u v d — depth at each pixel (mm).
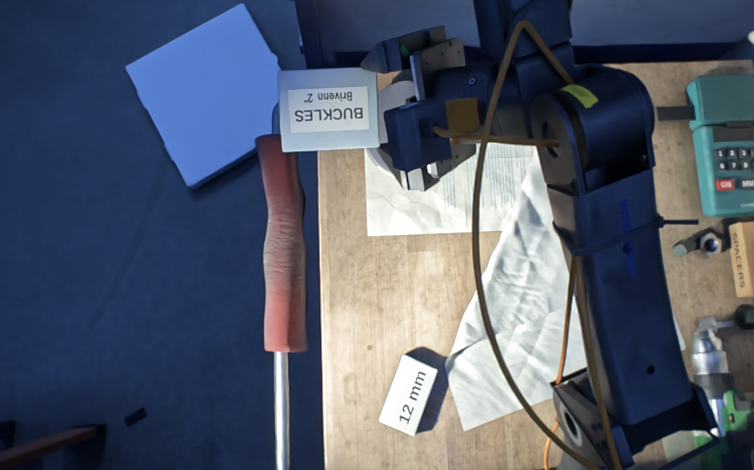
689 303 904
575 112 387
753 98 920
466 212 913
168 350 1735
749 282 878
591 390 515
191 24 1905
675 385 443
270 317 886
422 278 894
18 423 1685
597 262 414
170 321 1749
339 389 862
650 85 961
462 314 887
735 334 899
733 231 908
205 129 1797
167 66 1825
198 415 1708
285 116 613
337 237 899
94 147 1825
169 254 1781
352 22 888
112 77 1864
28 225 1778
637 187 402
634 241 415
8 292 1743
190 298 1762
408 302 887
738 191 899
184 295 1763
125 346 1732
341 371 866
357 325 878
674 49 1021
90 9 1899
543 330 887
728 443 809
